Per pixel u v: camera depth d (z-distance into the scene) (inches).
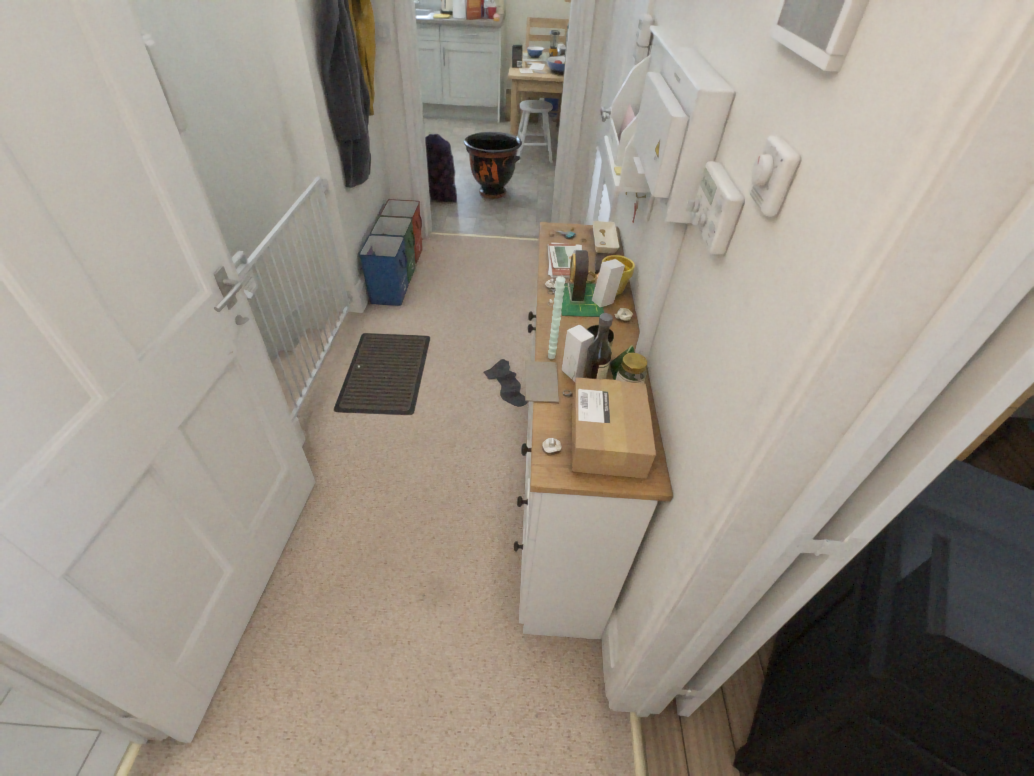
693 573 36.82
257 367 62.07
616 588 56.37
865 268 19.99
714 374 35.89
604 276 59.83
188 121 93.31
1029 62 14.54
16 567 35.15
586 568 53.58
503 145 161.32
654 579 47.23
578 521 47.39
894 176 18.33
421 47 199.60
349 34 88.55
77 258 37.59
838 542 32.44
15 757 55.78
